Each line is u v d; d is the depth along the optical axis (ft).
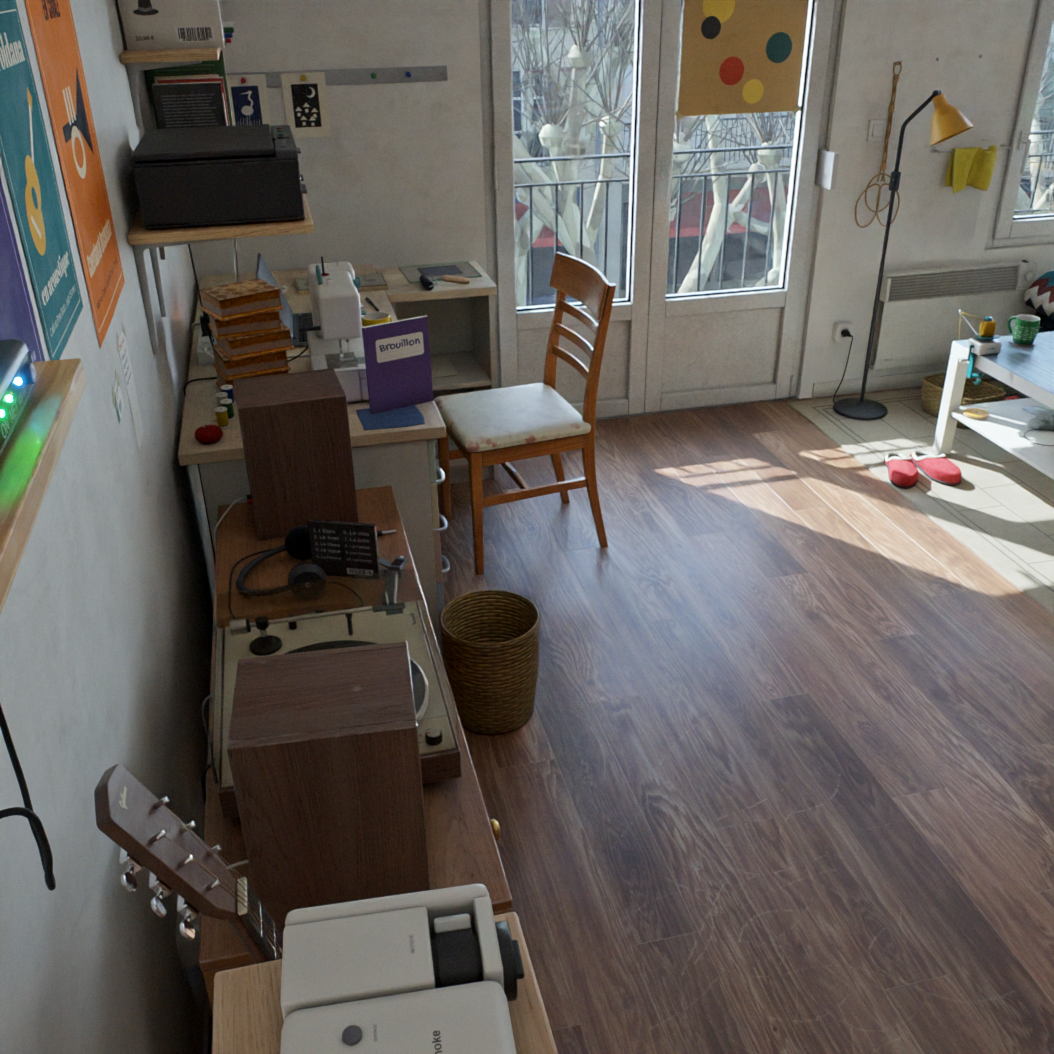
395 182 12.431
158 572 6.537
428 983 2.306
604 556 11.214
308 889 4.321
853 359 15.085
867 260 14.400
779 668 9.399
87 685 4.247
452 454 11.587
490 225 13.024
